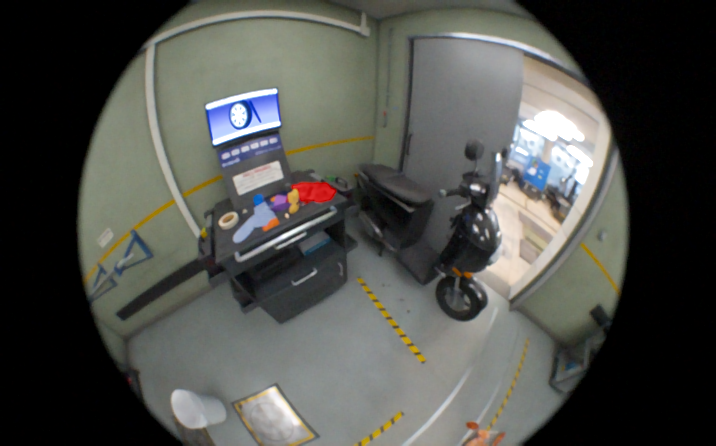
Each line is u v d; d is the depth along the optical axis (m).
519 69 0.316
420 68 0.883
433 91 0.943
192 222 0.882
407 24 0.675
